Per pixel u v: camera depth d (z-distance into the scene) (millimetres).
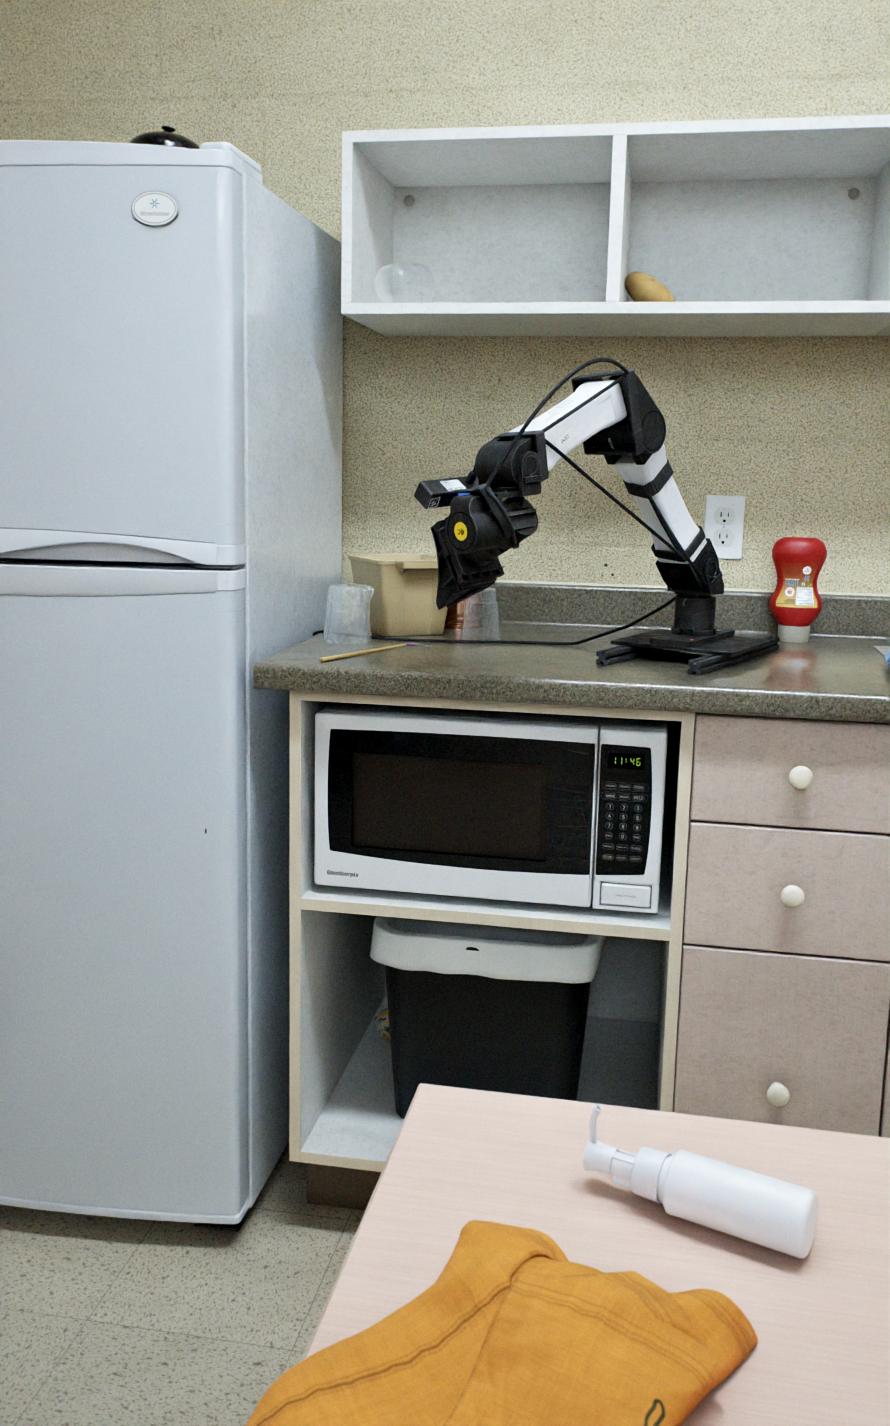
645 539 2260
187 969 1828
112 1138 1887
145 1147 1884
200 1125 1871
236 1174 1887
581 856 1774
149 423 1691
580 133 1869
